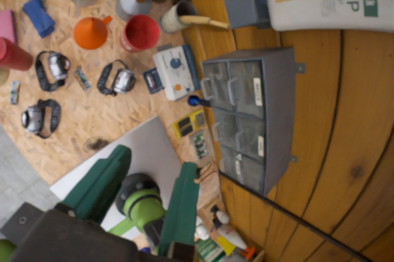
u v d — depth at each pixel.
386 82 0.143
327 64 0.224
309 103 0.301
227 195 0.945
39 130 0.341
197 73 0.514
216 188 0.893
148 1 0.328
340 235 0.355
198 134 0.663
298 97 0.317
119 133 0.490
